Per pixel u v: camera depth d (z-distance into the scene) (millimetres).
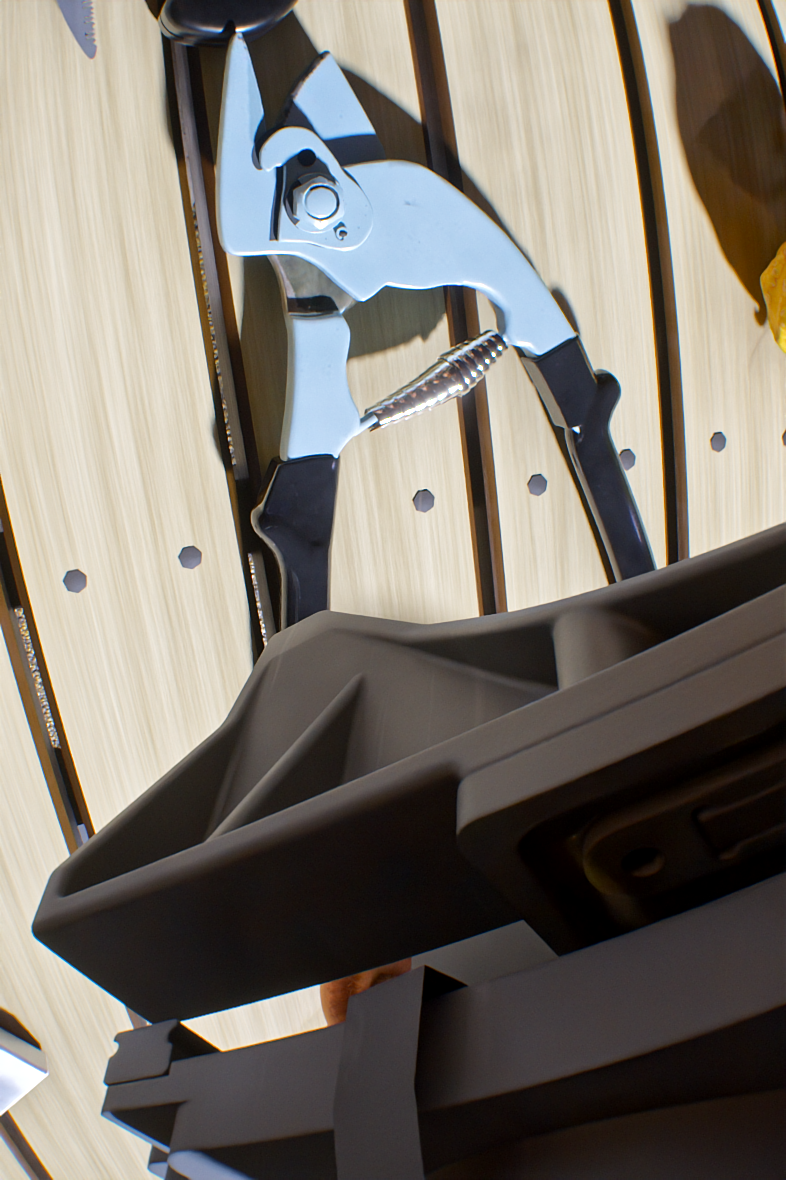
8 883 345
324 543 323
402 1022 67
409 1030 66
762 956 58
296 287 298
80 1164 398
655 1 317
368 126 286
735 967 58
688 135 339
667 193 344
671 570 83
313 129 281
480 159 319
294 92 275
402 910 87
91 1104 388
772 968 57
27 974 358
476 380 322
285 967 94
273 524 314
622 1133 62
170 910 90
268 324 315
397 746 115
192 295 304
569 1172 62
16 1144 390
